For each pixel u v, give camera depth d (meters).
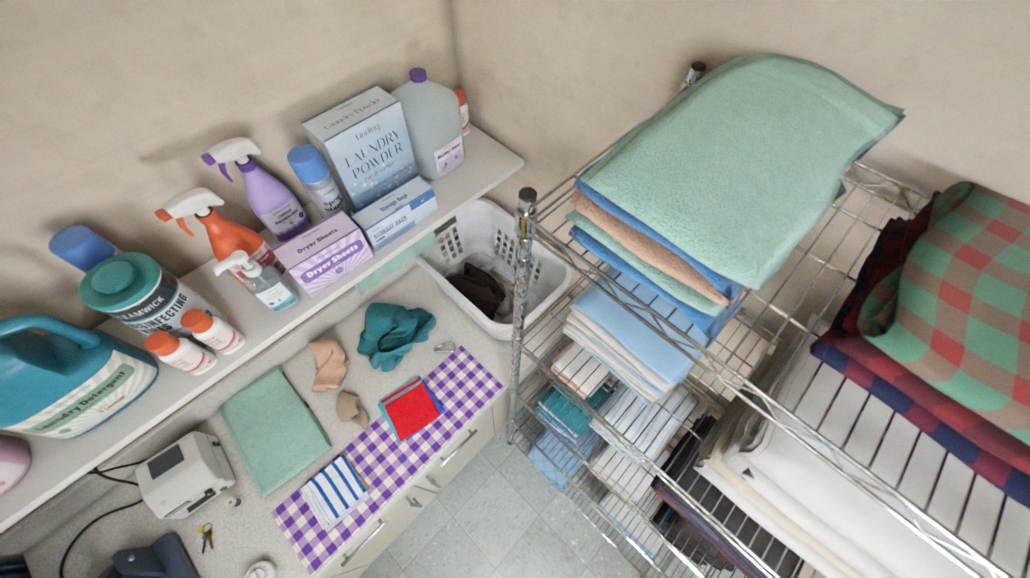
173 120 0.716
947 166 0.519
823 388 0.590
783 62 0.505
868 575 0.554
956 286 0.354
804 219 0.378
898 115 0.464
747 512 0.687
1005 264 0.365
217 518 1.097
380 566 1.790
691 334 0.719
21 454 0.689
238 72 0.742
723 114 0.445
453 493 1.947
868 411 0.571
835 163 0.414
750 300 0.890
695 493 1.006
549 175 1.121
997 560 0.485
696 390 1.238
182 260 0.886
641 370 0.702
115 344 0.709
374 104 0.864
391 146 0.931
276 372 1.292
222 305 0.873
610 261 0.455
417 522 1.880
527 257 0.583
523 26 0.859
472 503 1.927
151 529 1.080
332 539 1.078
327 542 1.074
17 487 0.684
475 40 0.991
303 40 0.788
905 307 0.344
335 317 1.374
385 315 1.339
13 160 0.605
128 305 0.650
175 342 0.711
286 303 0.855
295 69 0.810
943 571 0.479
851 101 0.466
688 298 0.409
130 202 0.747
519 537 1.861
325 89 0.880
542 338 1.400
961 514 0.344
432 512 1.903
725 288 0.369
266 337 0.837
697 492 1.007
